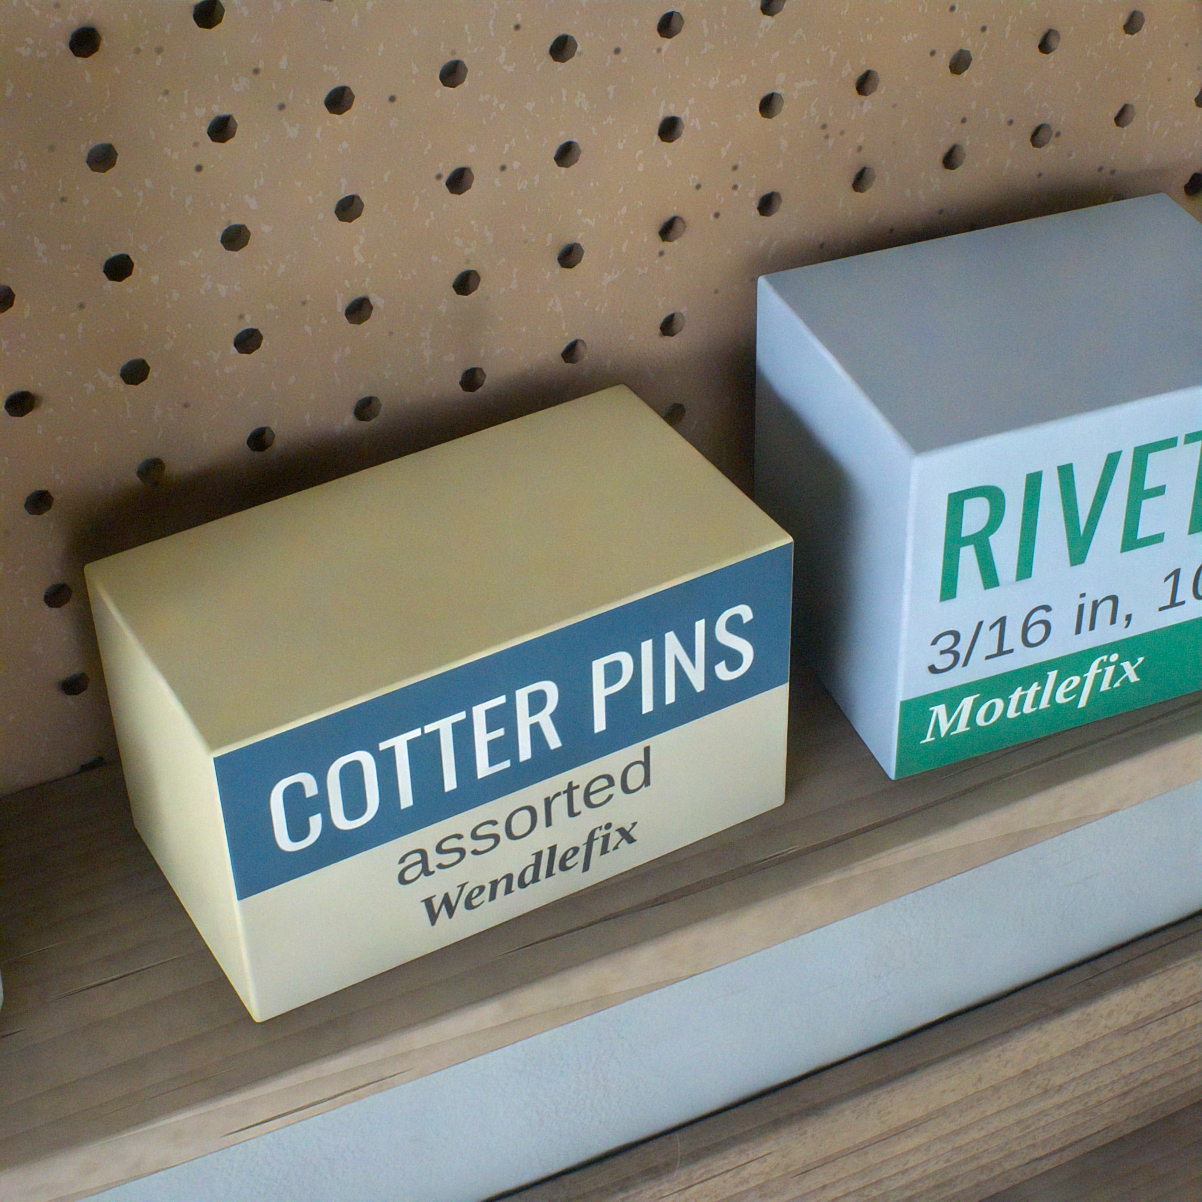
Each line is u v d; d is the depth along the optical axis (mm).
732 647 499
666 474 510
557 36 501
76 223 475
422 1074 495
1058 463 502
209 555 491
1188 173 605
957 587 513
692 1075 771
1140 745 549
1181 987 838
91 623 531
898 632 517
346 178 497
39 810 541
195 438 517
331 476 539
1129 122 587
